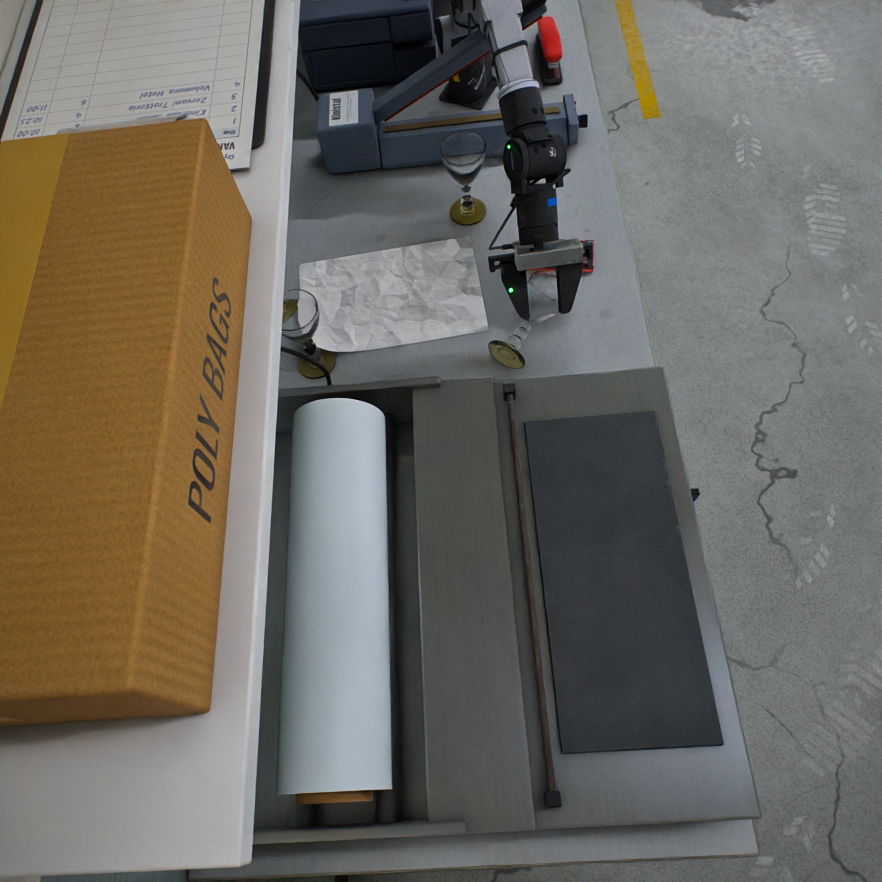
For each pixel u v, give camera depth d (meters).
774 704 1.690
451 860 0.834
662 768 0.760
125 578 0.319
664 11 2.778
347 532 0.841
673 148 2.470
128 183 0.427
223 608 0.401
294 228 1.280
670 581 0.836
